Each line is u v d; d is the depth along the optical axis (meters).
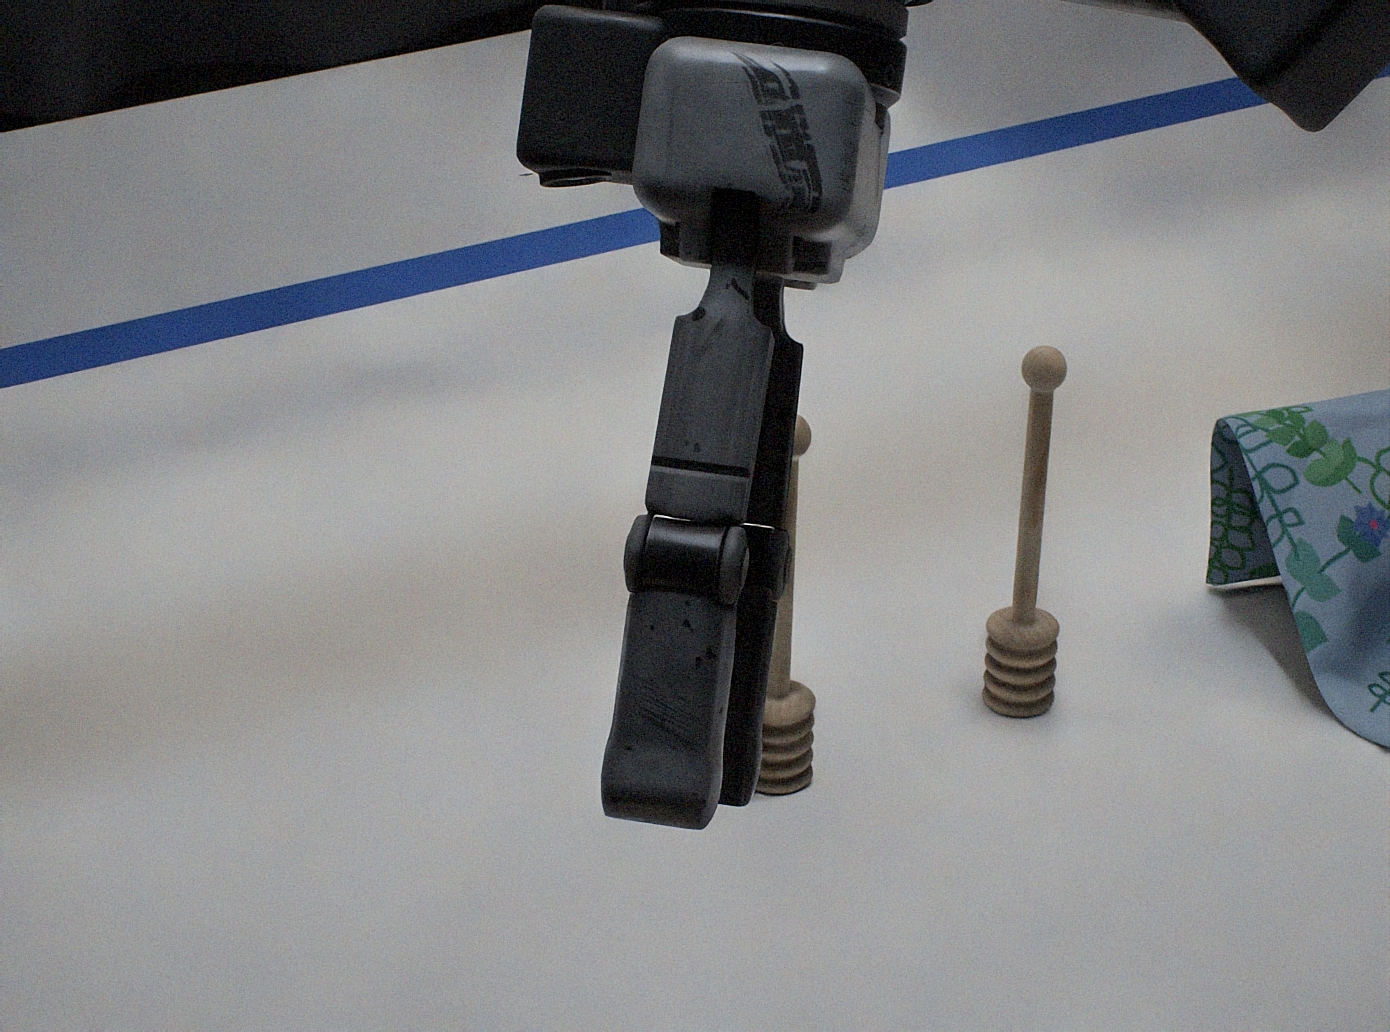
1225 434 1.052
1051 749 1.002
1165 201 1.328
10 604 1.061
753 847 0.957
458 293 1.250
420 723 1.008
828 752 0.998
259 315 1.232
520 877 0.943
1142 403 1.186
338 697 1.019
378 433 1.159
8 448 1.146
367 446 1.151
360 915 0.927
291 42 1.425
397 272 1.264
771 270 0.554
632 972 0.908
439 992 0.899
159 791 0.976
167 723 1.006
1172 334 1.231
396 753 0.994
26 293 1.245
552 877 0.944
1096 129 1.386
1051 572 1.088
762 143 0.545
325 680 1.027
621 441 1.157
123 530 1.101
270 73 1.787
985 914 0.932
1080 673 1.037
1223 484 1.058
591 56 0.565
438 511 1.114
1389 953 0.920
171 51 1.425
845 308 1.245
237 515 1.110
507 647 1.044
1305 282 1.269
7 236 1.285
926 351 1.217
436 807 0.971
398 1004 0.895
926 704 1.021
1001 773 0.990
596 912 0.930
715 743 0.546
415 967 0.908
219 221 1.299
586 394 1.185
